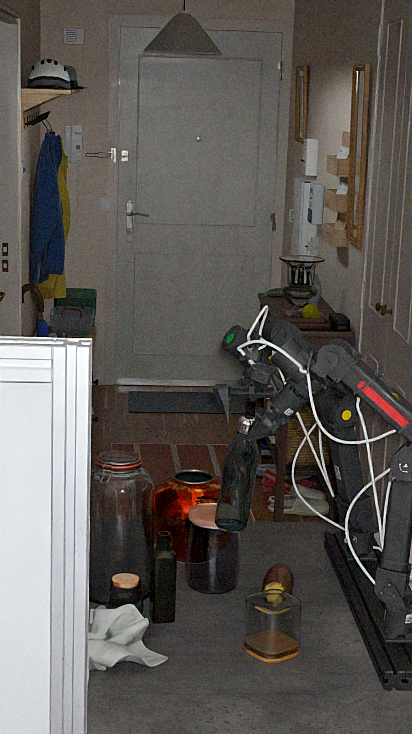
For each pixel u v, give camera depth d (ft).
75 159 23.017
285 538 10.053
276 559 9.604
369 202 15.496
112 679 7.608
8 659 4.579
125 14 22.533
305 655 8.016
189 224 23.470
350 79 16.968
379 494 14.616
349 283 16.746
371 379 7.672
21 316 18.266
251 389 8.406
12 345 4.170
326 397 9.059
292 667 7.845
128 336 23.923
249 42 22.763
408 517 7.773
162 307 23.832
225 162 23.254
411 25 13.449
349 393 8.899
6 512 4.443
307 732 7.072
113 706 7.285
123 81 22.776
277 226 23.631
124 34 22.580
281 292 18.590
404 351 13.467
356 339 16.179
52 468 4.276
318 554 9.737
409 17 13.552
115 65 22.719
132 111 22.915
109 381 24.133
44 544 4.478
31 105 18.049
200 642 8.146
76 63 22.679
